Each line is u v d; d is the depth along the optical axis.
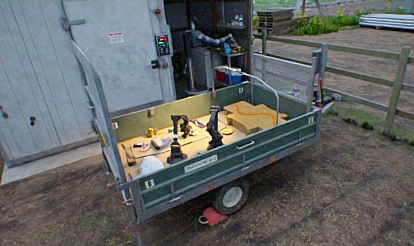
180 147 2.628
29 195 3.205
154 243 2.455
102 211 2.872
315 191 2.911
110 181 3.334
